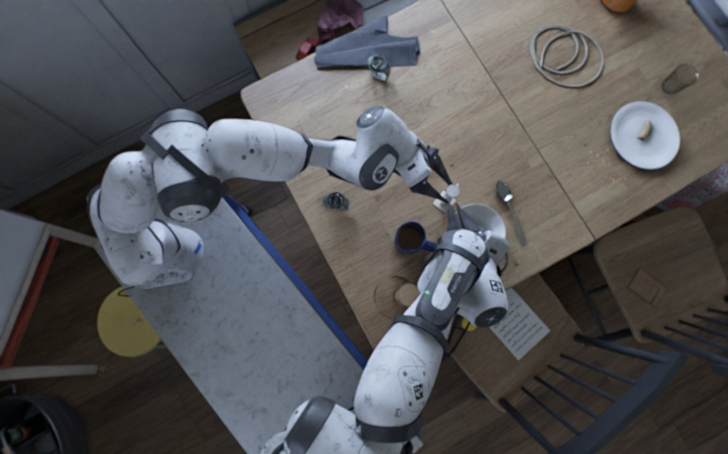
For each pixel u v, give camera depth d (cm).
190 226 141.6
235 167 82.6
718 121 137.3
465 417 192.6
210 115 218.5
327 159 106.8
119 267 101.4
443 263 83.6
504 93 139.2
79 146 197.3
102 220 95.0
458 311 93.0
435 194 118.4
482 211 128.1
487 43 142.3
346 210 132.7
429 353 74.0
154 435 191.7
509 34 142.9
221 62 197.1
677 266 157.9
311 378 133.0
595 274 203.5
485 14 144.2
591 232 131.2
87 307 201.8
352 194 133.6
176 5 156.9
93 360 197.5
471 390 194.6
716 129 136.8
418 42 142.1
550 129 137.0
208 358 134.2
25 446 185.6
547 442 117.2
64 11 136.2
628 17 144.0
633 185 133.6
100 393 195.3
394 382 68.2
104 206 89.4
